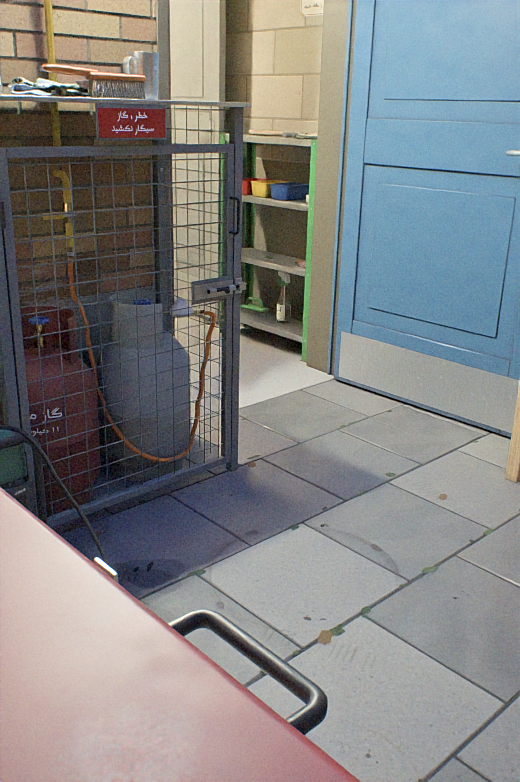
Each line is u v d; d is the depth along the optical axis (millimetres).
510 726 1522
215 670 476
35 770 401
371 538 2175
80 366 2188
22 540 610
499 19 2524
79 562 583
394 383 3181
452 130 2731
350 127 3044
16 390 1920
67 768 402
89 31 2229
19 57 2115
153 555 2066
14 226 2236
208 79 3862
